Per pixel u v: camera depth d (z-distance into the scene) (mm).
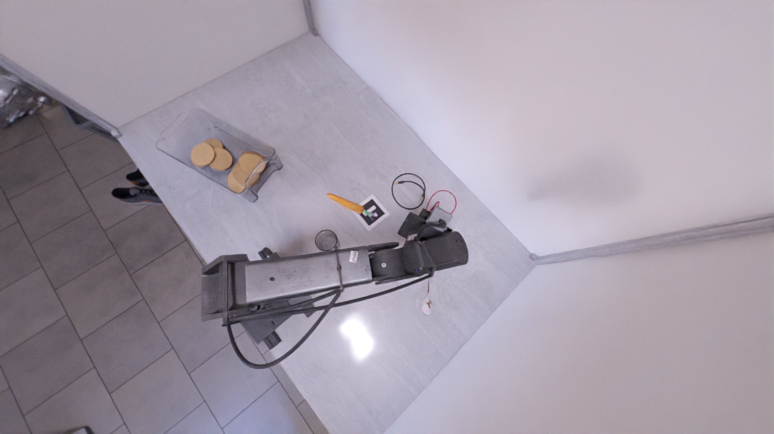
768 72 285
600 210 562
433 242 399
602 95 422
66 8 585
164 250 1456
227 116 896
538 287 720
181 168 826
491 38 504
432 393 667
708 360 285
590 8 365
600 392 346
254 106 918
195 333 1357
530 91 512
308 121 924
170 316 1366
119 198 1405
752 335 274
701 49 311
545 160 589
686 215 439
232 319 290
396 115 972
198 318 1378
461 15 521
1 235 1389
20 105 1499
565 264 714
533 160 615
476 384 562
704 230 418
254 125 897
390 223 848
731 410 240
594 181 529
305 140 901
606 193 526
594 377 370
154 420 1235
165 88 847
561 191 610
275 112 920
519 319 654
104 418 1217
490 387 520
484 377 562
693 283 377
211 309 334
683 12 304
